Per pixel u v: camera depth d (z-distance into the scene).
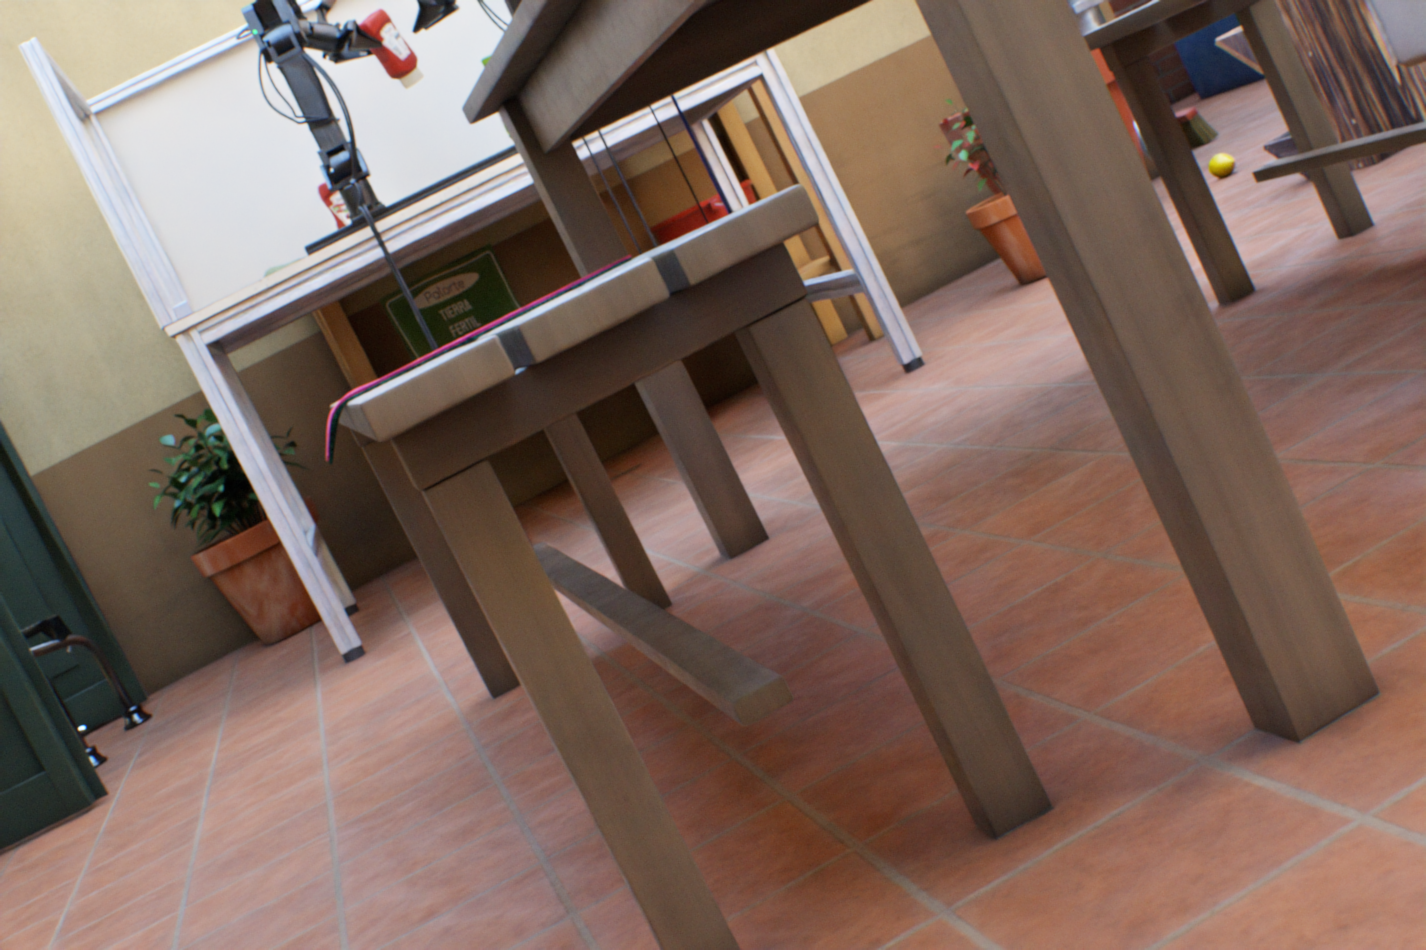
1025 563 2.005
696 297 1.267
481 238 5.053
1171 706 1.403
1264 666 1.220
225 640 4.956
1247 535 1.212
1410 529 1.515
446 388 1.172
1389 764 1.130
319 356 4.981
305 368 4.975
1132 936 1.082
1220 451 1.206
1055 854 1.248
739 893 1.463
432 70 4.516
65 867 3.006
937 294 5.169
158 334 4.901
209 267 4.445
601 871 1.681
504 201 4.507
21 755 3.460
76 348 4.861
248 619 4.683
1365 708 1.226
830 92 5.223
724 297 1.271
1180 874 1.129
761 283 1.275
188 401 4.920
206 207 4.438
